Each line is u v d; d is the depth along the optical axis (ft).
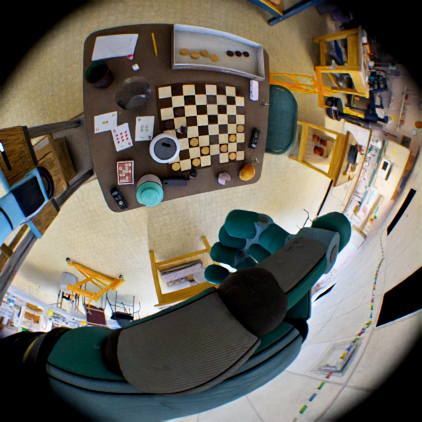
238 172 2.054
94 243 3.940
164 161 1.421
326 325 3.375
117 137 1.091
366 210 6.658
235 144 1.743
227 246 0.315
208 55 0.819
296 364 2.042
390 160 3.081
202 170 1.799
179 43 0.611
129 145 1.215
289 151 5.358
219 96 1.248
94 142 0.975
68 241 3.238
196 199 4.899
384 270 1.971
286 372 1.876
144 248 5.182
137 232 4.610
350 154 2.685
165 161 1.426
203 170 1.805
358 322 1.489
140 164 1.405
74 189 1.681
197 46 0.696
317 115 4.615
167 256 6.026
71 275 3.871
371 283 2.461
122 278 5.398
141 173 1.472
